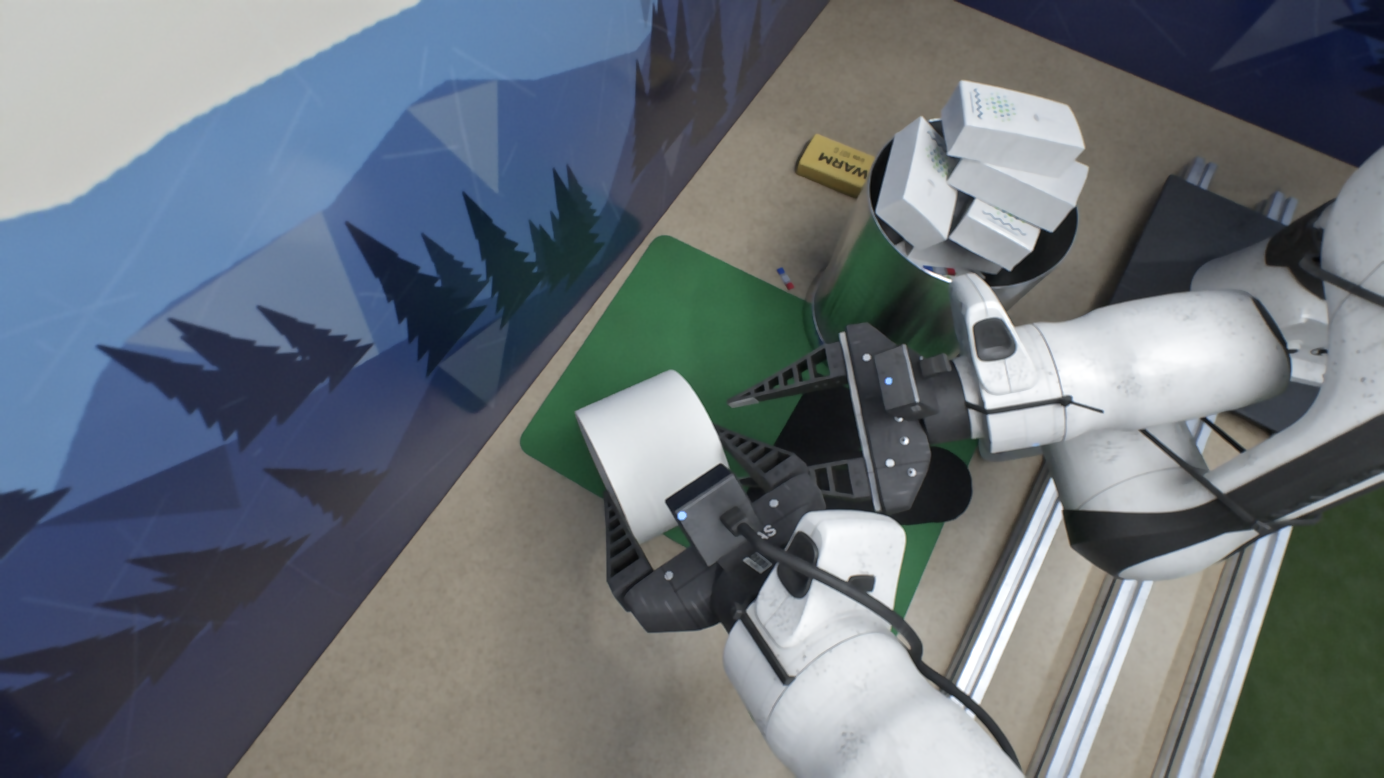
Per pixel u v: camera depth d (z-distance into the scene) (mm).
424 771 605
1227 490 350
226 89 273
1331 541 1419
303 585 542
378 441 524
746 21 721
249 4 263
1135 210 810
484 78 405
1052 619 642
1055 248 552
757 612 304
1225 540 371
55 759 398
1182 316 358
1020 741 604
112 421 309
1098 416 380
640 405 484
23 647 334
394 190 389
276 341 372
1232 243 749
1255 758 1275
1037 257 585
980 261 606
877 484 427
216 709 528
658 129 671
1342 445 300
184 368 328
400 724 619
